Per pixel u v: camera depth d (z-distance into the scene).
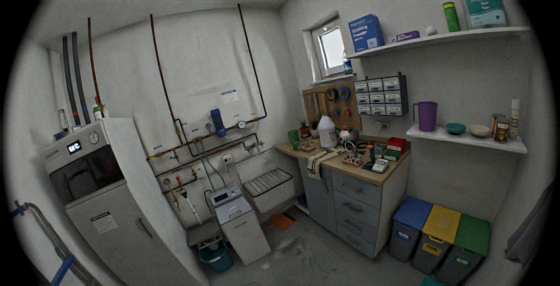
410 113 0.928
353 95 1.279
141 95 1.092
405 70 0.849
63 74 0.627
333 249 1.309
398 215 0.931
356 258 1.141
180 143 1.319
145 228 0.728
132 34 0.931
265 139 1.752
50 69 0.472
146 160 1.122
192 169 1.342
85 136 0.529
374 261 1.048
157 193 1.108
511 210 0.301
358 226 1.054
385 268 0.948
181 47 1.196
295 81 1.863
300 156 1.409
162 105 1.192
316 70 1.640
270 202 1.518
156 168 1.226
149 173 1.100
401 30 0.750
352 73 1.177
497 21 0.221
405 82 0.865
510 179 0.386
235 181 1.658
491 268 0.274
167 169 1.280
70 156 0.479
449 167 0.762
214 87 1.405
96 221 0.574
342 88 1.287
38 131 0.381
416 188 1.027
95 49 0.769
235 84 1.502
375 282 0.875
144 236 0.749
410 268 0.847
